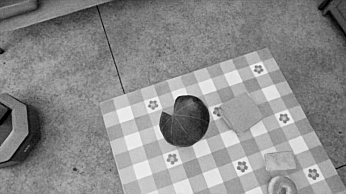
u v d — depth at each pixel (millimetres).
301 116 977
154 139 958
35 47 1969
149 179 910
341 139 1685
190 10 2058
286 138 950
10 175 1646
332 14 1995
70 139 1719
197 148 944
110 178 1629
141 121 982
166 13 2052
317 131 1706
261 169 914
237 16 2030
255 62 1059
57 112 1786
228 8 2058
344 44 1927
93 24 2030
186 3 2082
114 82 1855
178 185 901
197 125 807
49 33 2010
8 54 1952
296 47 1926
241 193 888
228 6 2065
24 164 1668
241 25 2001
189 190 895
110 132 970
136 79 1860
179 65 1892
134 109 999
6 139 1466
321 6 2005
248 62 1059
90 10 2077
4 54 1953
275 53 1912
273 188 857
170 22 2022
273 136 953
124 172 919
